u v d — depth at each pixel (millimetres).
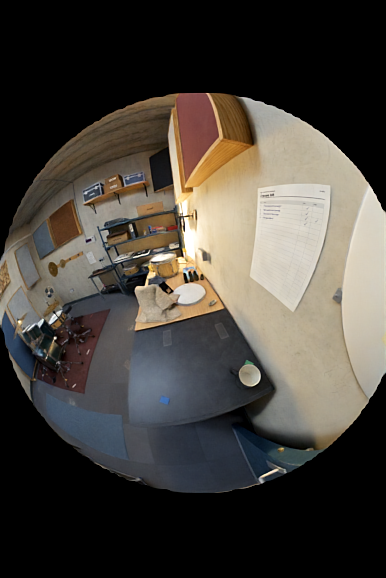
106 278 2598
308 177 103
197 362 465
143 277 2549
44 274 1696
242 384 307
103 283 2537
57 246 1567
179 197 941
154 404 325
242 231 383
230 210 408
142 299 751
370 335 54
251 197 277
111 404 800
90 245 2018
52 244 1465
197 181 522
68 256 1898
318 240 148
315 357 186
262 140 123
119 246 2288
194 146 289
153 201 1970
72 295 2464
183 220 1042
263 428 423
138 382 395
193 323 647
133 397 339
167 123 560
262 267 335
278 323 315
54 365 818
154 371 439
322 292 166
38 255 1325
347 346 100
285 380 292
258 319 421
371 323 55
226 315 670
